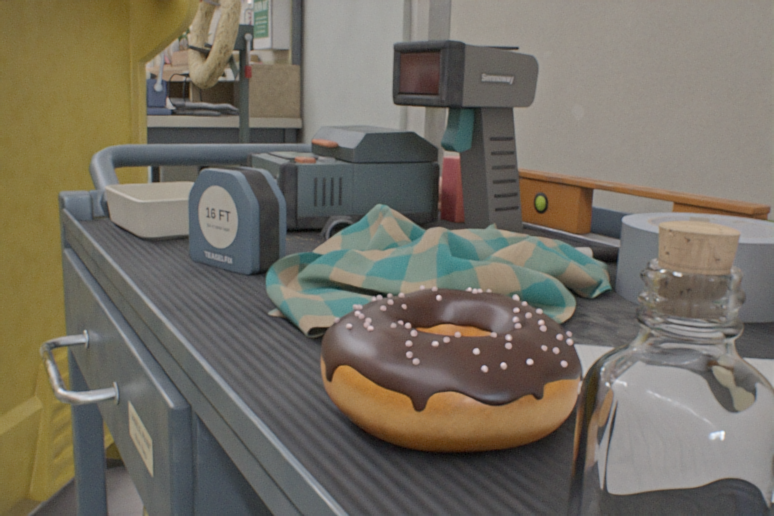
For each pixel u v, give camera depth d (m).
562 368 0.272
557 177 0.701
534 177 0.728
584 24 0.792
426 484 0.251
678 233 0.145
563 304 0.445
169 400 0.370
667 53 0.704
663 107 0.713
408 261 0.456
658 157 0.722
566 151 0.830
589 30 0.787
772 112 0.619
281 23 2.906
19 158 1.421
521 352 0.267
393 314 0.301
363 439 0.282
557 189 0.705
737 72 0.644
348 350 0.276
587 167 0.804
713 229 0.148
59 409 1.578
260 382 0.334
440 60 0.566
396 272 0.449
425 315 0.320
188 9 1.766
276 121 2.901
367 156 0.700
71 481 1.960
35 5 1.431
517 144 0.901
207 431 0.364
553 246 0.513
